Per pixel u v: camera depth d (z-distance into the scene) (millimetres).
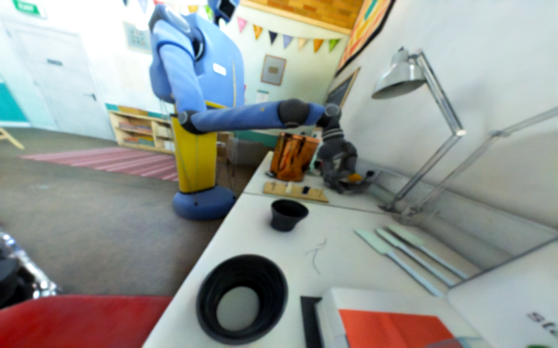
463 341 143
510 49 445
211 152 1243
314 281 239
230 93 868
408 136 713
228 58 789
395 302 168
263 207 436
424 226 538
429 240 433
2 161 1501
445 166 526
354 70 1647
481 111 471
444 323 156
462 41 588
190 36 617
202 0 2011
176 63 548
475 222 389
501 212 353
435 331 146
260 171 802
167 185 1671
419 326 148
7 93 2581
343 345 130
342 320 140
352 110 1409
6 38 2220
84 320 300
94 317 306
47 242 802
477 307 103
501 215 351
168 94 799
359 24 1786
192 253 904
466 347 138
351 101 1491
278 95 2632
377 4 1453
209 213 1193
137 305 333
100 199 1224
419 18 864
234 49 814
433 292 256
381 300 167
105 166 1830
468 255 412
